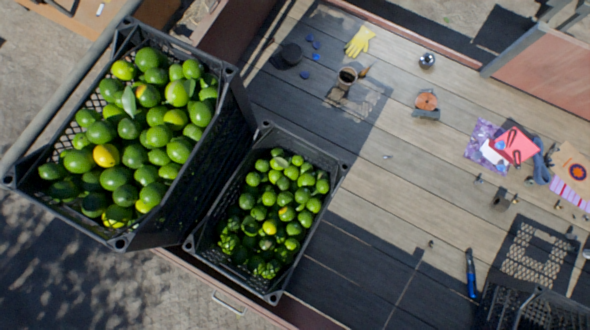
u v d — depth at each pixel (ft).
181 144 2.365
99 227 2.267
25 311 6.740
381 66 5.612
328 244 4.850
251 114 3.255
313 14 5.874
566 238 4.873
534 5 8.722
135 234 2.077
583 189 5.069
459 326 4.573
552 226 4.933
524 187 5.084
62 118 7.833
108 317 6.719
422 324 4.578
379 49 5.697
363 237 4.878
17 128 7.766
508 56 4.884
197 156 2.700
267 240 3.450
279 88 5.497
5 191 7.384
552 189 5.070
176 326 6.680
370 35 5.715
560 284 4.722
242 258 3.329
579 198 5.036
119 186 2.270
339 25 5.817
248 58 5.639
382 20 5.895
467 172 5.143
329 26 5.811
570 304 3.968
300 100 5.442
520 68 5.085
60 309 6.753
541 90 5.281
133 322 6.697
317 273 4.744
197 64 2.496
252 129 3.589
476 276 4.744
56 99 2.618
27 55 8.262
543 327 4.546
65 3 7.004
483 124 5.340
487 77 5.509
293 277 4.729
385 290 4.690
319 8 5.907
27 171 2.278
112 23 2.792
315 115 5.375
